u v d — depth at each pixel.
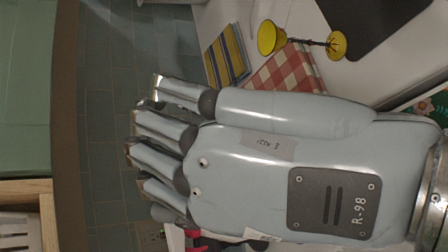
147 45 0.906
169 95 0.161
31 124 0.345
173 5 1.039
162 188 0.185
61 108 0.687
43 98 0.366
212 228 0.150
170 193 0.178
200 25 0.910
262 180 0.129
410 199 0.108
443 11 0.331
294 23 0.573
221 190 0.138
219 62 0.770
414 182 0.106
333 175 0.117
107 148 0.715
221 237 0.530
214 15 0.837
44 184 0.327
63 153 0.650
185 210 0.164
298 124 0.124
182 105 0.154
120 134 0.748
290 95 0.130
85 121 0.709
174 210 0.170
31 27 0.391
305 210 0.125
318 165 0.120
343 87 0.481
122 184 0.701
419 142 0.107
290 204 0.127
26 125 0.341
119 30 0.871
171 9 1.025
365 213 0.114
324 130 0.122
